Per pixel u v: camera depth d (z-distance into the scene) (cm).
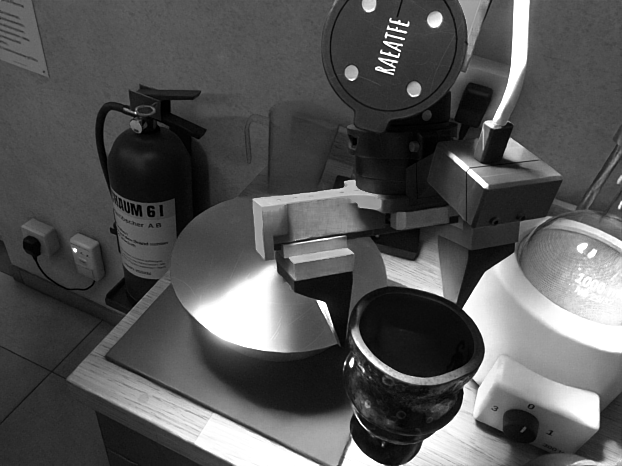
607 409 60.0
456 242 34.9
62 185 133.7
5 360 152.4
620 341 47.9
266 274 53.6
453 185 23.8
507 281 51.9
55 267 160.0
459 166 23.2
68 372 152.2
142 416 52.0
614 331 48.4
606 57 69.0
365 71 22.8
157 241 103.9
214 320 48.9
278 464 50.2
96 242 141.4
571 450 51.8
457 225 34.6
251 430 52.3
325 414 53.8
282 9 82.6
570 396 50.7
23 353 154.8
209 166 109.1
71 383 53.8
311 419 53.2
